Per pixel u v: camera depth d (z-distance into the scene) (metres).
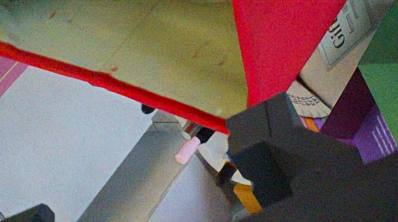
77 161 2.345
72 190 2.331
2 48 0.590
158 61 0.541
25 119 2.213
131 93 0.525
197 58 0.538
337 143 0.141
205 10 0.569
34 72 2.235
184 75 0.529
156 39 0.558
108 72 0.543
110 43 0.566
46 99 2.265
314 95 0.878
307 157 0.142
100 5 0.597
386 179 0.114
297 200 0.122
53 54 0.571
